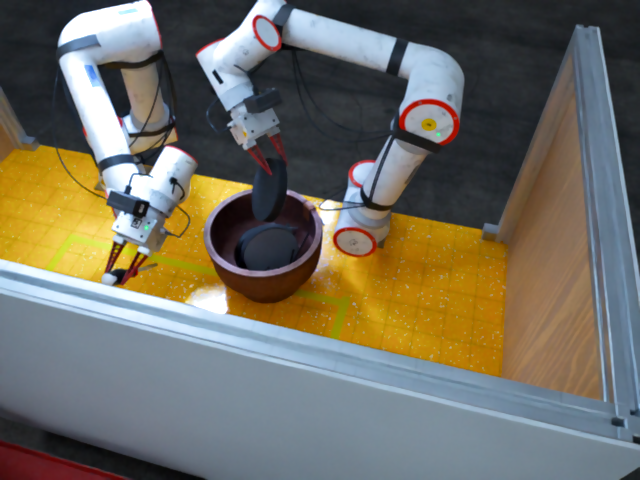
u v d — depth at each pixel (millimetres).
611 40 3780
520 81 3422
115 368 732
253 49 1052
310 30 1112
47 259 1509
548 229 1129
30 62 3529
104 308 622
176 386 722
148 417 877
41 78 3406
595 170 784
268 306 1414
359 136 3043
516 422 541
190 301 1422
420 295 1441
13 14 3962
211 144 2987
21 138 1789
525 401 561
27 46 3662
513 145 3005
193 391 720
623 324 623
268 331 604
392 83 3390
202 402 745
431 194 2745
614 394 559
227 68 1102
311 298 1431
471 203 2706
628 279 655
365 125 3109
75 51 1171
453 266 1506
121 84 3363
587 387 737
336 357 593
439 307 1416
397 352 1329
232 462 960
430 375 575
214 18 3921
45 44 3678
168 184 1089
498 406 548
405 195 2738
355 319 1390
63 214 1622
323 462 816
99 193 1682
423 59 1088
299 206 1404
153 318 613
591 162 799
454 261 1517
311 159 2912
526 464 619
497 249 1547
